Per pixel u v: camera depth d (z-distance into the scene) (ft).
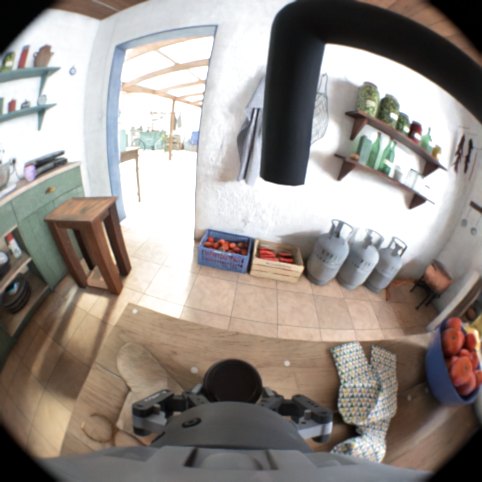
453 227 3.918
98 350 2.336
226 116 3.653
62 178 2.728
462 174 2.761
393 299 4.678
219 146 4.099
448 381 0.326
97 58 2.333
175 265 4.748
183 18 1.956
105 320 2.914
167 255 5.018
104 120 3.695
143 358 0.732
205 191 4.825
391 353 0.847
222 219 5.265
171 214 7.049
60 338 2.114
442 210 3.752
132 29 1.936
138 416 0.211
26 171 1.676
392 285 5.306
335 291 4.800
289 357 0.891
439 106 1.979
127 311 0.949
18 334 1.444
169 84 9.447
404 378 0.672
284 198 4.674
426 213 4.011
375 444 0.294
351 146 3.599
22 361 1.111
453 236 3.949
